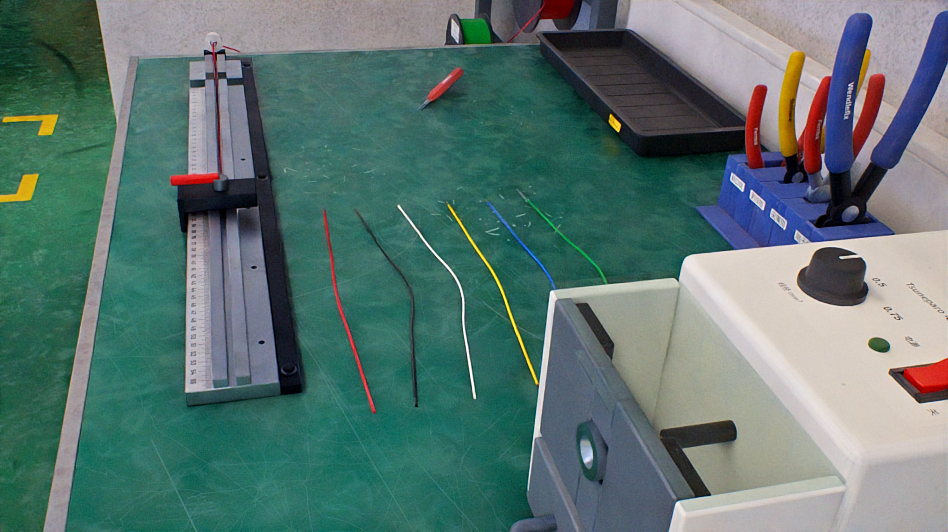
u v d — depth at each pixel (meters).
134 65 1.108
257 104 0.999
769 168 0.805
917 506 0.355
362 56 1.175
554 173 0.903
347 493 0.524
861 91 0.856
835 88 0.652
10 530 1.468
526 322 0.680
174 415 0.574
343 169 0.888
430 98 1.044
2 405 1.722
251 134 0.930
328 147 0.930
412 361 0.630
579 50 1.222
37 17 3.748
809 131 0.711
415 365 0.629
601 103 1.018
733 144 0.961
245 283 0.686
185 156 0.897
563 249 0.775
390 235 0.782
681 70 1.096
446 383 0.614
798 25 1.051
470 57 1.192
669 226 0.819
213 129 0.907
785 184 0.778
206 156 0.871
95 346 0.631
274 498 0.518
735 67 1.016
